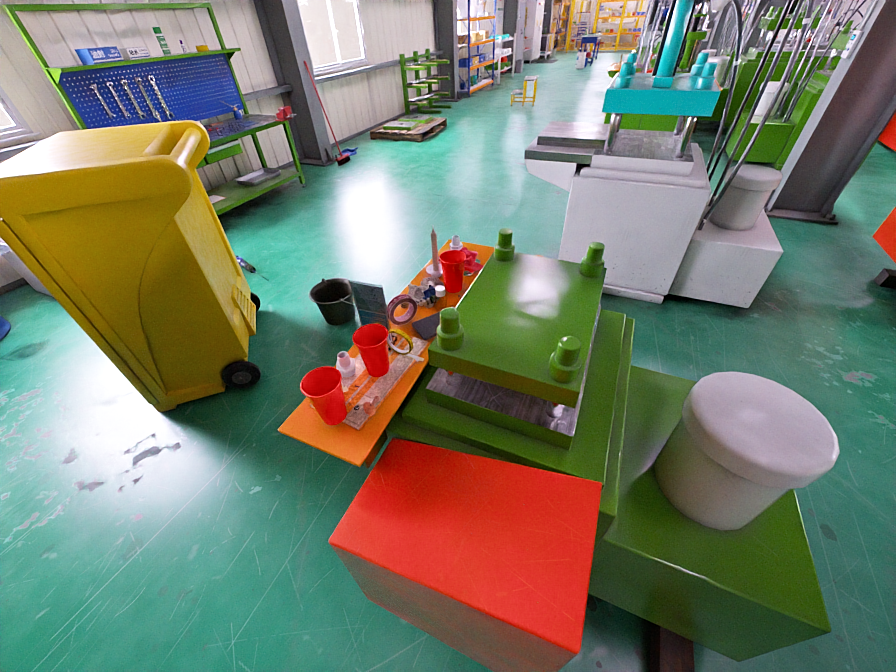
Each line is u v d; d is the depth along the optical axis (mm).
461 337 891
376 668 1246
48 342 2634
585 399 1030
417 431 1021
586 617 1326
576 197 2479
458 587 682
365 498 897
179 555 1538
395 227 3816
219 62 4116
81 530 1632
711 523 972
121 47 3490
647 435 1203
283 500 1695
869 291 2681
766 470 771
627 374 1145
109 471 1844
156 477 1809
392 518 833
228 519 1641
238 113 4279
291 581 1449
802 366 2171
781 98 4541
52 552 1568
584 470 874
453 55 8536
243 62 4573
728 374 947
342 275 3151
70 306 1608
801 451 779
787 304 2608
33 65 3014
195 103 3992
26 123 3038
